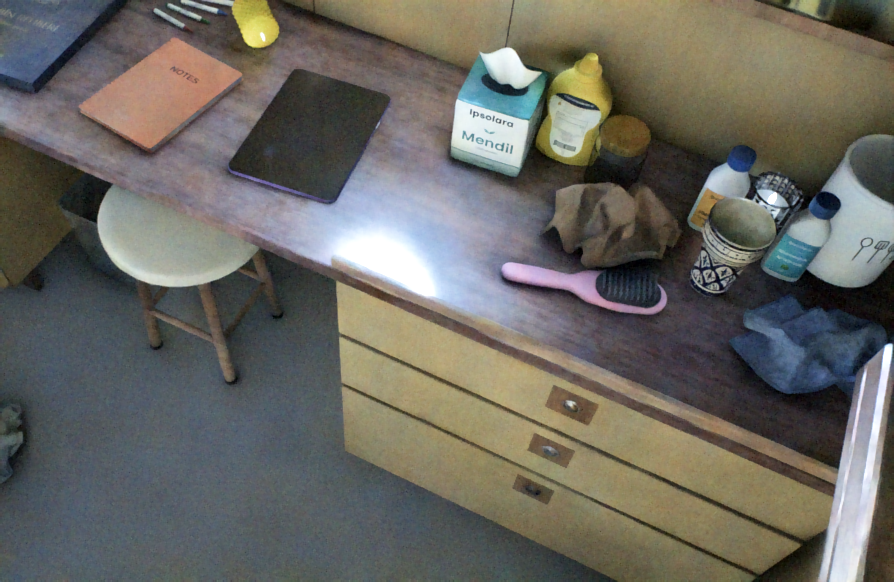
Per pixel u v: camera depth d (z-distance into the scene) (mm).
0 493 1679
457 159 1280
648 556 1436
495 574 1662
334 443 1796
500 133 1205
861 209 1075
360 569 1647
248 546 1656
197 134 1270
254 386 1859
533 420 1258
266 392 1853
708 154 1325
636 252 1197
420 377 1300
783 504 1118
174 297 1977
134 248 1502
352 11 1423
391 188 1238
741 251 1054
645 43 1222
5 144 1675
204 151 1251
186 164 1234
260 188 1218
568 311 1135
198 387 1847
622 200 1176
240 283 2014
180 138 1262
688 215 1253
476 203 1234
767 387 1090
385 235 1186
